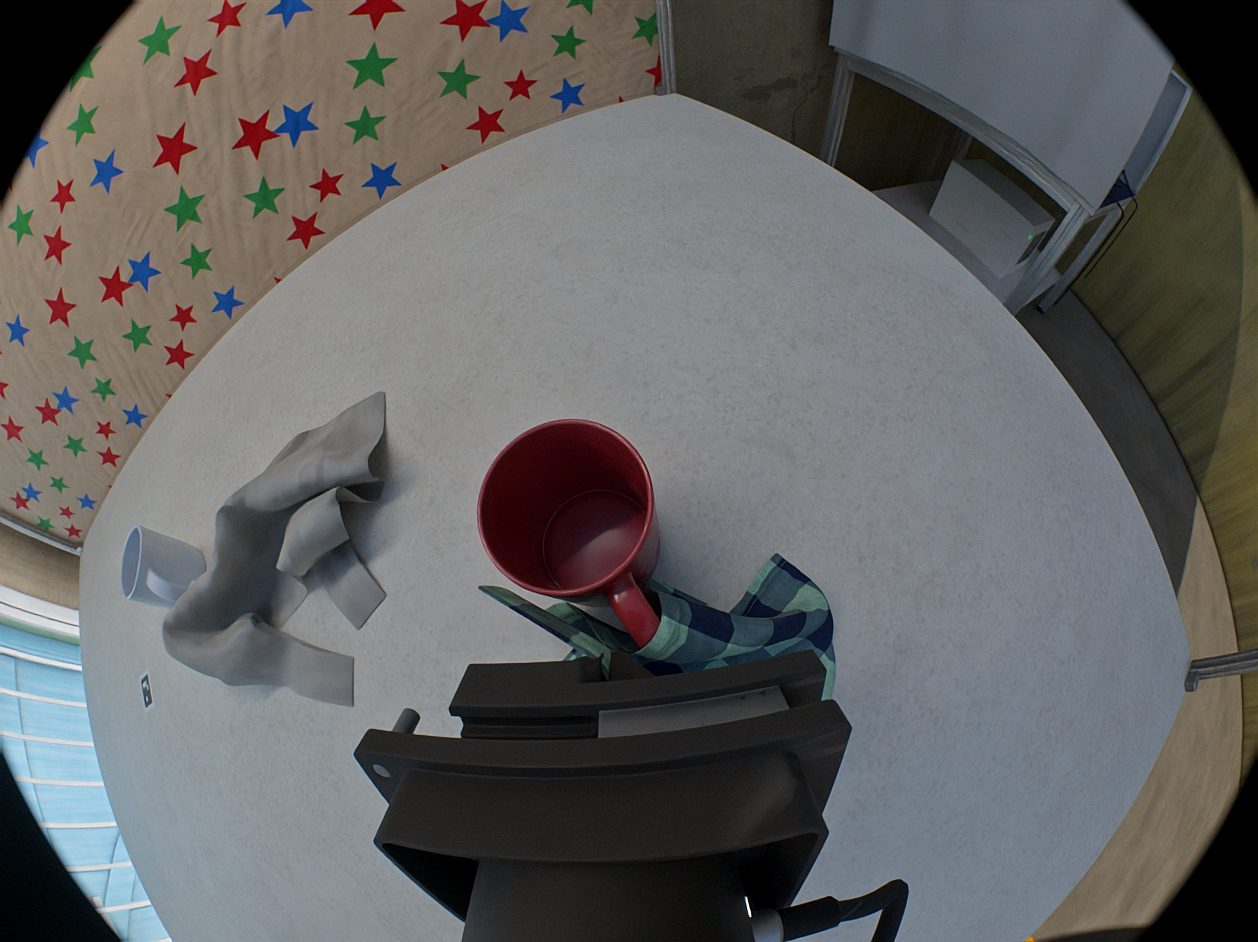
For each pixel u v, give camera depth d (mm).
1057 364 1115
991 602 217
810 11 574
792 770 59
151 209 207
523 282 362
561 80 455
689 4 517
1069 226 435
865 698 210
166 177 196
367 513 291
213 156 235
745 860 76
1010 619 209
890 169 1348
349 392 341
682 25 569
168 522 324
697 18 558
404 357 346
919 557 237
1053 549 219
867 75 645
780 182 396
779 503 263
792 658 84
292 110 271
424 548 276
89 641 269
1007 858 131
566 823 53
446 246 406
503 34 344
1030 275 608
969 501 245
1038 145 373
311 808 201
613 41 420
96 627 279
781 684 79
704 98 786
